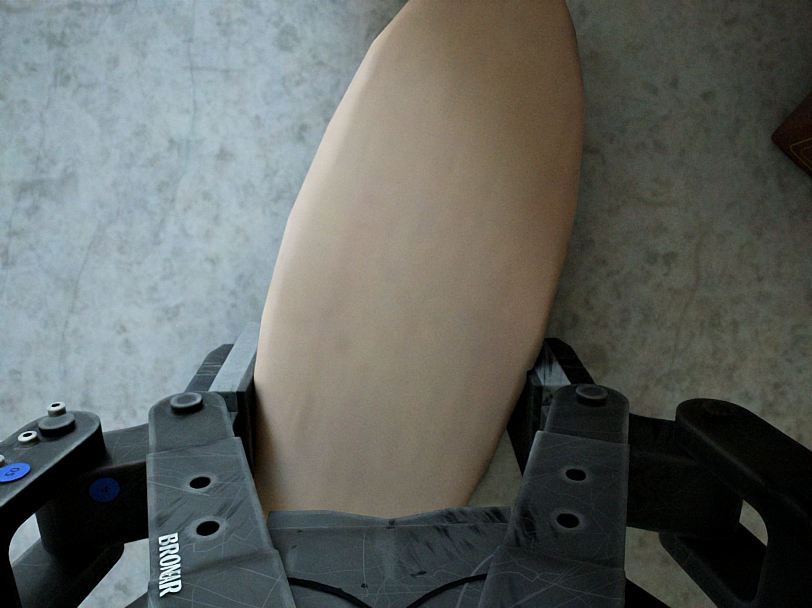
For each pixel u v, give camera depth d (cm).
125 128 15.8
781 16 15.8
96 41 15.7
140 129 15.8
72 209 15.8
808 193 15.9
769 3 15.8
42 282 15.9
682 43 15.8
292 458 12.0
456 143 11.8
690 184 15.9
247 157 15.8
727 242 15.9
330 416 12.0
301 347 11.9
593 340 16.0
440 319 11.9
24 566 10.0
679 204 15.9
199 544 6.8
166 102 15.8
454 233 11.9
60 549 10.1
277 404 12.0
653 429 10.8
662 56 15.8
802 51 15.8
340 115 11.9
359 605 6.8
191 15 15.7
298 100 15.8
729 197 15.9
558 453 8.4
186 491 7.7
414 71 11.8
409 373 12.0
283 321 11.9
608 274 15.9
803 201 15.9
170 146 15.8
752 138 15.9
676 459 10.0
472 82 11.8
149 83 15.7
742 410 10.3
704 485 10.0
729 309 16.0
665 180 15.9
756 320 16.0
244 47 15.7
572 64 11.8
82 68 15.7
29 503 8.7
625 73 15.8
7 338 15.9
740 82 15.8
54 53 15.7
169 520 7.2
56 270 15.9
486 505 16.1
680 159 15.9
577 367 13.1
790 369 16.0
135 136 15.8
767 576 8.6
